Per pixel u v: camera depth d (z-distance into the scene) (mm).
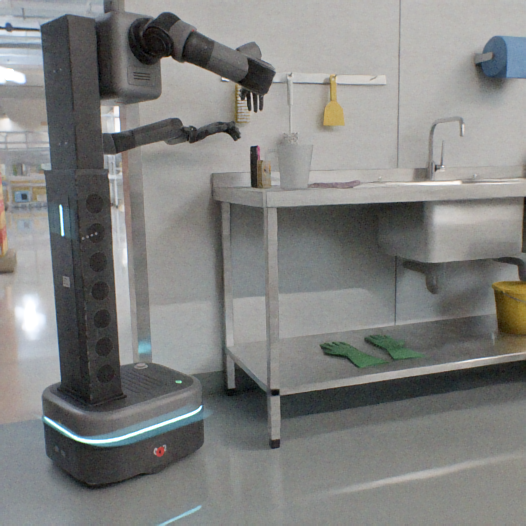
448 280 3002
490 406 2484
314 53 2607
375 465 2017
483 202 2383
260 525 1693
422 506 1770
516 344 2557
